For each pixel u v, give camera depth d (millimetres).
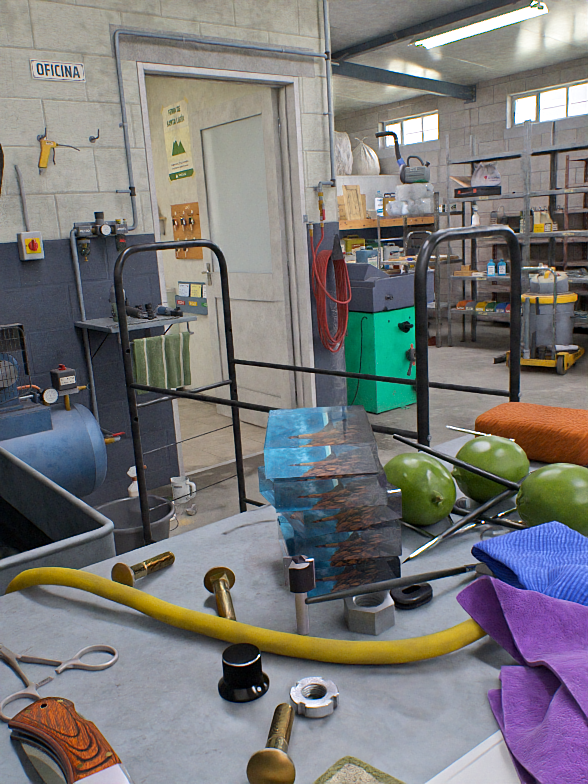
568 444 714
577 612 417
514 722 360
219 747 366
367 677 415
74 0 3161
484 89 8250
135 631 478
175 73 3531
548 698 370
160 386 3163
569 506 537
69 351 3375
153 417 3700
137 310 3178
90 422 3031
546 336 5815
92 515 1271
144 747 370
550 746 327
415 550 569
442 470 596
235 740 371
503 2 5587
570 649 402
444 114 8753
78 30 3188
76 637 475
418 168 7252
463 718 376
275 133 4090
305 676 419
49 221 3231
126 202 3442
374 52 7126
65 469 2926
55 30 3129
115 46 3248
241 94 4463
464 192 6842
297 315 4284
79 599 525
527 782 325
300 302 4257
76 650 460
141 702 405
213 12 3577
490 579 429
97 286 3413
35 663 449
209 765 355
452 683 405
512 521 602
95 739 362
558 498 540
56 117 3184
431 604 489
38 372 3300
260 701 400
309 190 4107
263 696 404
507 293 8534
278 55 3845
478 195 6724
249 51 3733
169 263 5594
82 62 3222
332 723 379
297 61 3926
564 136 7601
